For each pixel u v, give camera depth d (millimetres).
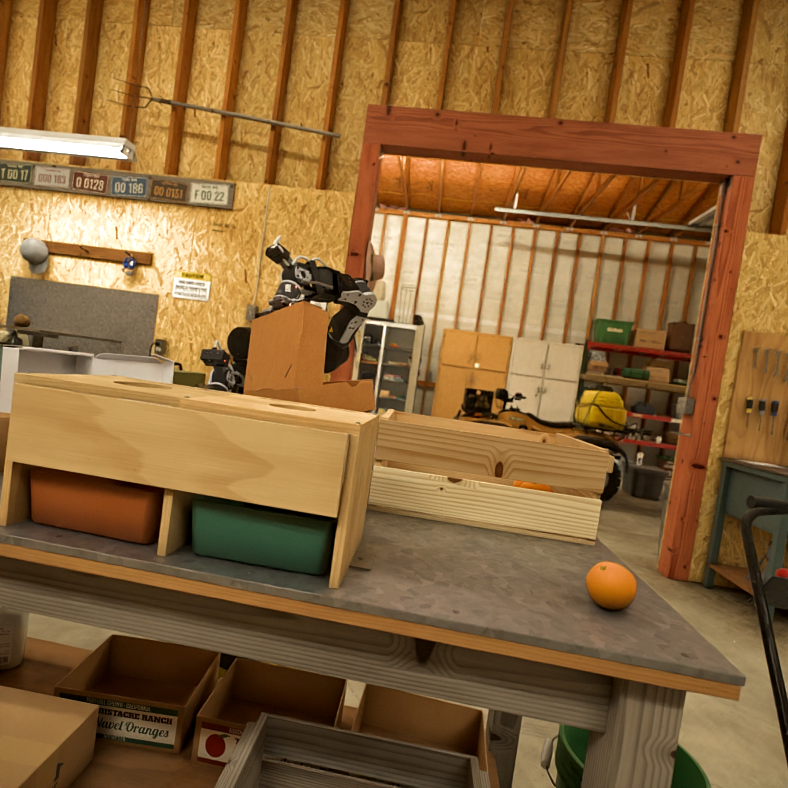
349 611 550
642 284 8592
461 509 914
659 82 3383
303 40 3654
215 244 3616
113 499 614
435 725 1186
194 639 628
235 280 3605
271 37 3680
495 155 3396
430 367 9124
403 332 9051
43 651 1321
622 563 819
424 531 842
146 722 1046
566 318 8779
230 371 1400
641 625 589
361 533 745
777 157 3311
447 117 3409
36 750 872
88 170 3696
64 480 622
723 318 3239
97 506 618
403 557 704
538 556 794
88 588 643
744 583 2902
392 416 1106
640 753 547
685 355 7881
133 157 3164
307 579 587
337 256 3517
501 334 8967
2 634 1215
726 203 3249
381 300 8507
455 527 892
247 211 3584
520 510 906
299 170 3679
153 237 3670
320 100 3649
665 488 3762
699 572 3290
